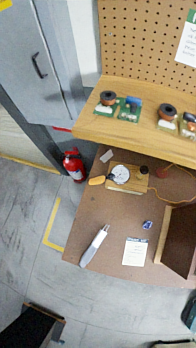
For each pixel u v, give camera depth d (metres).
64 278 1.270
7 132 0.991
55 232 1.454
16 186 1.676
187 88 0.310
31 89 0.409
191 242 0.360
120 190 0.662
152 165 0.722
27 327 0.698
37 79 0.360
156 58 0.265
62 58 0.283
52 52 0.265
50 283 1.252
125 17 0.182
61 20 0.197
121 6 0.157
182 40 0.188
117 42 0.255
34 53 0.264
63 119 0.564
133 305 1.103
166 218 0.613
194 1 0.087
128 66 0.319
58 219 1.502
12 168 1.774
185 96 0.321
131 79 0.353
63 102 0.449
